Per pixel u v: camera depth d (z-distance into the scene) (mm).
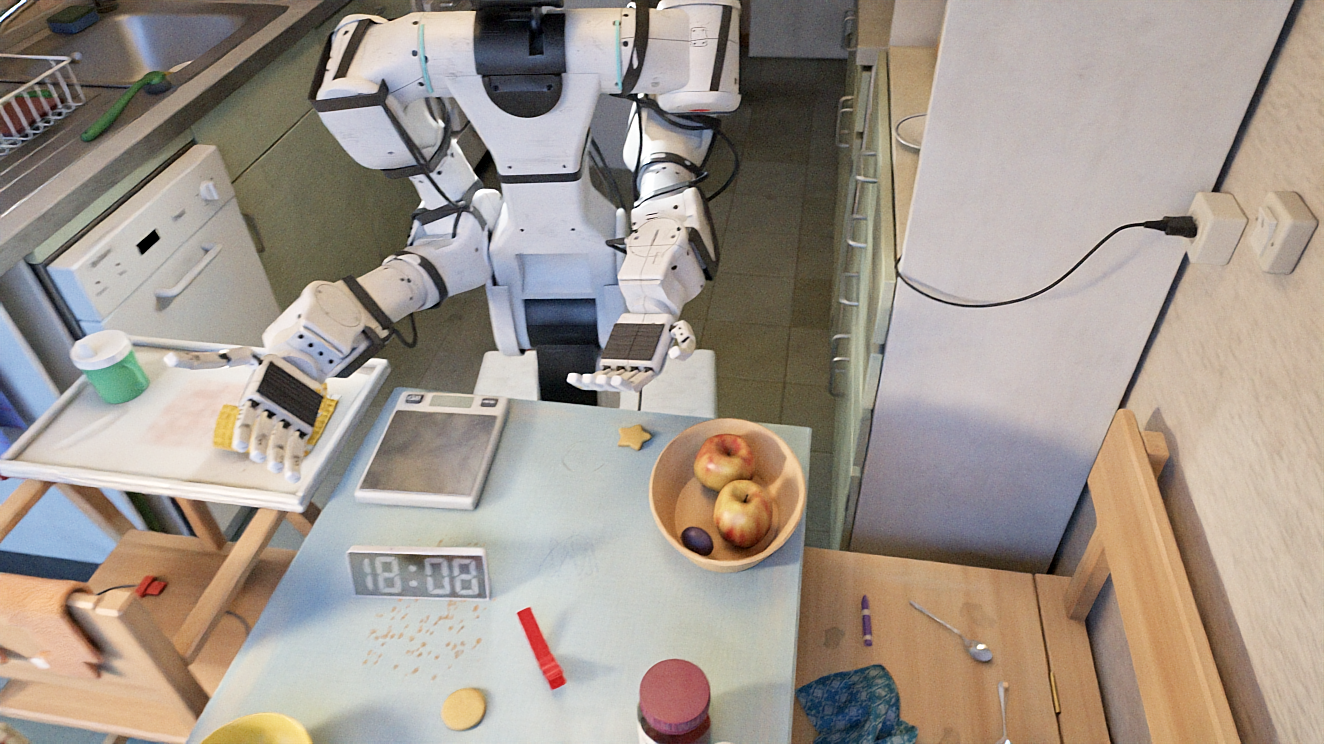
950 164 1068
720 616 1005
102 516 1322
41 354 1580
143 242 1603
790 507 1073
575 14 1082
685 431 1142
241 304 1907
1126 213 1070
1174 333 1133
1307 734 780
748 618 1002
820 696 1234
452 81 1100
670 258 1118
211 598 1045
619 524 1109
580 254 1338
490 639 992
